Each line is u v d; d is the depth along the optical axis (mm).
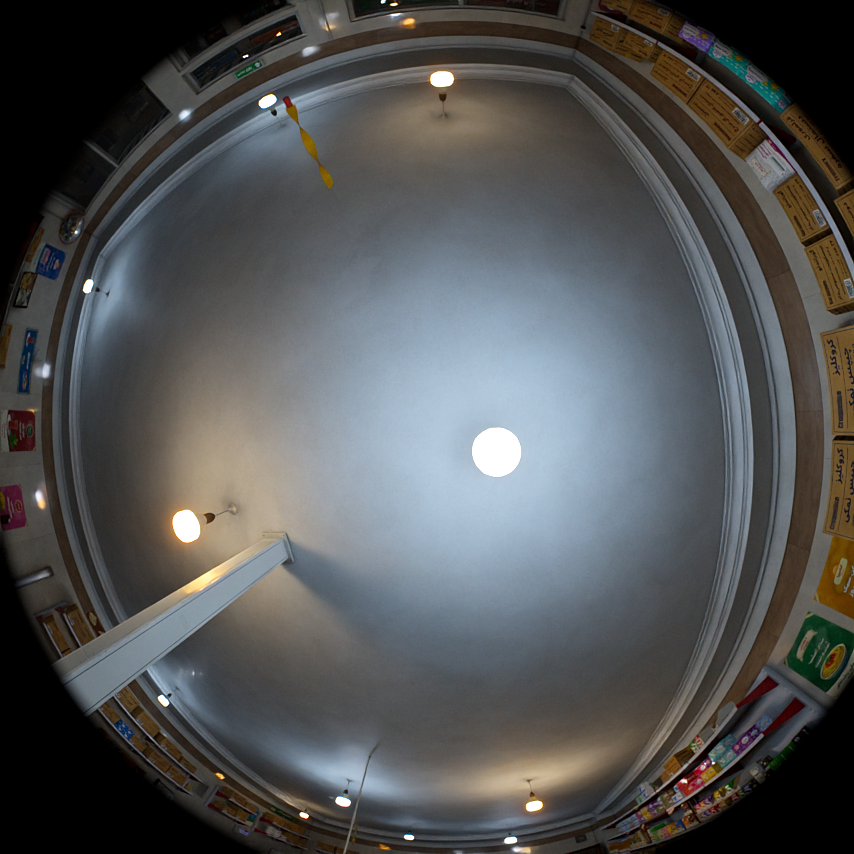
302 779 1014
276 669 1014
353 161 1014
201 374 1014
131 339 1014
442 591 1014
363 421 1014
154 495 1014
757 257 710
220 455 1014
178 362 1014
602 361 1014
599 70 774
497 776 1014
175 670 1014
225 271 1014
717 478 1014
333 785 1014
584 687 1014
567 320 1014
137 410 1014
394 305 1014
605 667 1014
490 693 1014
